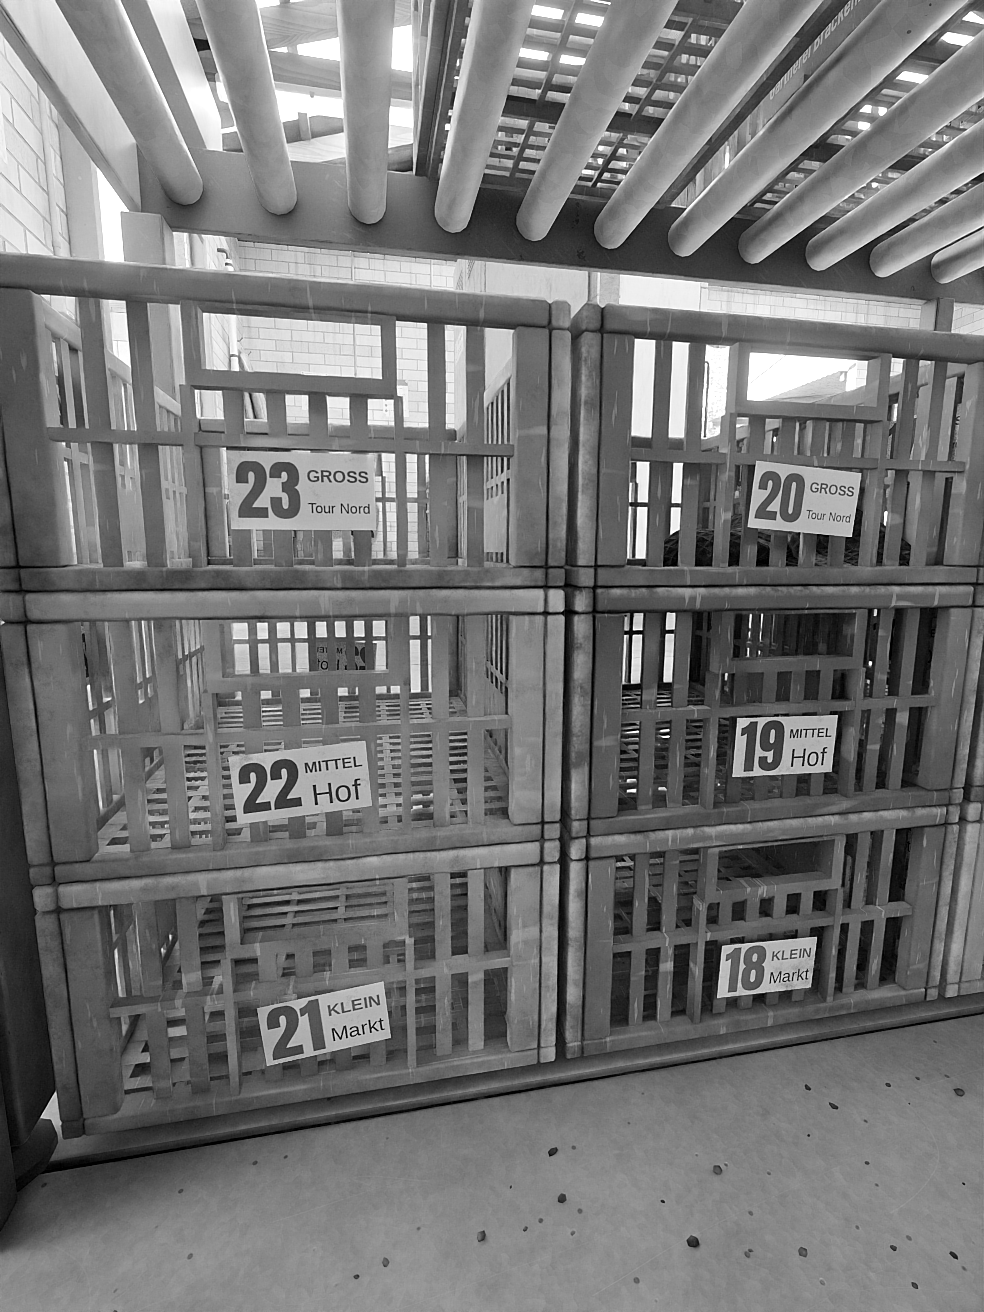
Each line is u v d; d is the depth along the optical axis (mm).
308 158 4255
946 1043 458
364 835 380
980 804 467
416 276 5184
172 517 574
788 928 450
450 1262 316
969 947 484
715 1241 326
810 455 402
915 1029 471
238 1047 386
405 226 697
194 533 331
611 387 362
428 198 697
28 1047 349
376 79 476
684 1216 338
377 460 711
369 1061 422
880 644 435
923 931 473
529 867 401
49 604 322
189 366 319
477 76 475
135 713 346
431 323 345
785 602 406
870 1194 350
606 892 413
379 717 676
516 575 368
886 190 666
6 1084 336
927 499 424
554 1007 419
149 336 319
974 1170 364
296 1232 330
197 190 639
